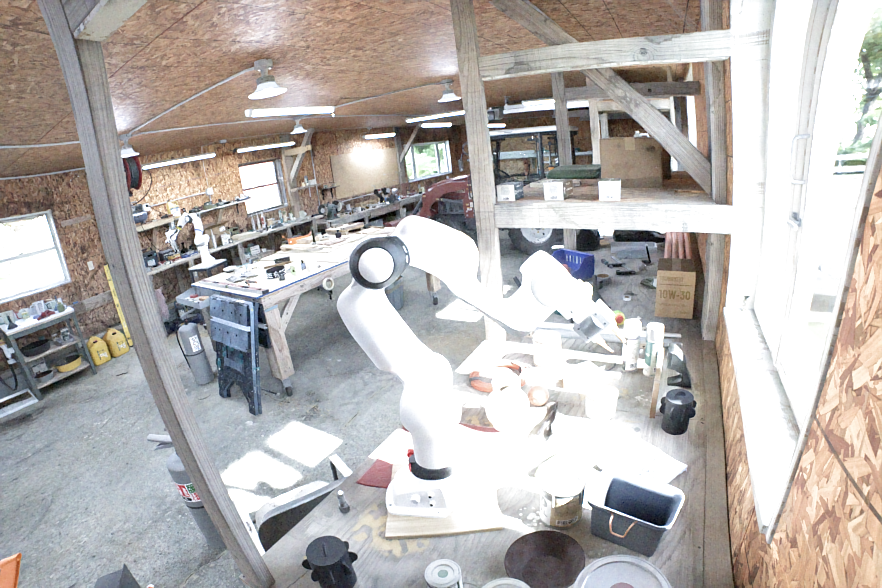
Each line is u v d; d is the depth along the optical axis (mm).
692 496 932
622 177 1917
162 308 5383
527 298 982
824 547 415
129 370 4486
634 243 3204
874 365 358
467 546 938
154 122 3203
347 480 1218
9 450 3013
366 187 9934
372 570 892
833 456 415
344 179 9276
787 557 499
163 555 1972
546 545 882
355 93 4151
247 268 4382
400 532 988
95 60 503
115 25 460
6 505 2396
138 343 654
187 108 3026
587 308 1031
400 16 1843
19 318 3990
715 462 1022
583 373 1570
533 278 987
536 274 1001
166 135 4143
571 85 5090
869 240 380
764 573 568
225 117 3997
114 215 563
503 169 13471
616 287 2453
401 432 1423
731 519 818
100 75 512
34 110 1919
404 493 1044
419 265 937
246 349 3293
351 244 4772
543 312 981
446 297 5665
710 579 711
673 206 1411
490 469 1177
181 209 6090
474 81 1637
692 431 1170
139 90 2094
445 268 926
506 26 2187
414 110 6908
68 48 491
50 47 1268
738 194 1276
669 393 1203
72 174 4566
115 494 2453
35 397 3879
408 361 957
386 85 3931
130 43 1398
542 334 1733
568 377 1561
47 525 2195
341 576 816
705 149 2299
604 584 599
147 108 2608
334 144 8945
